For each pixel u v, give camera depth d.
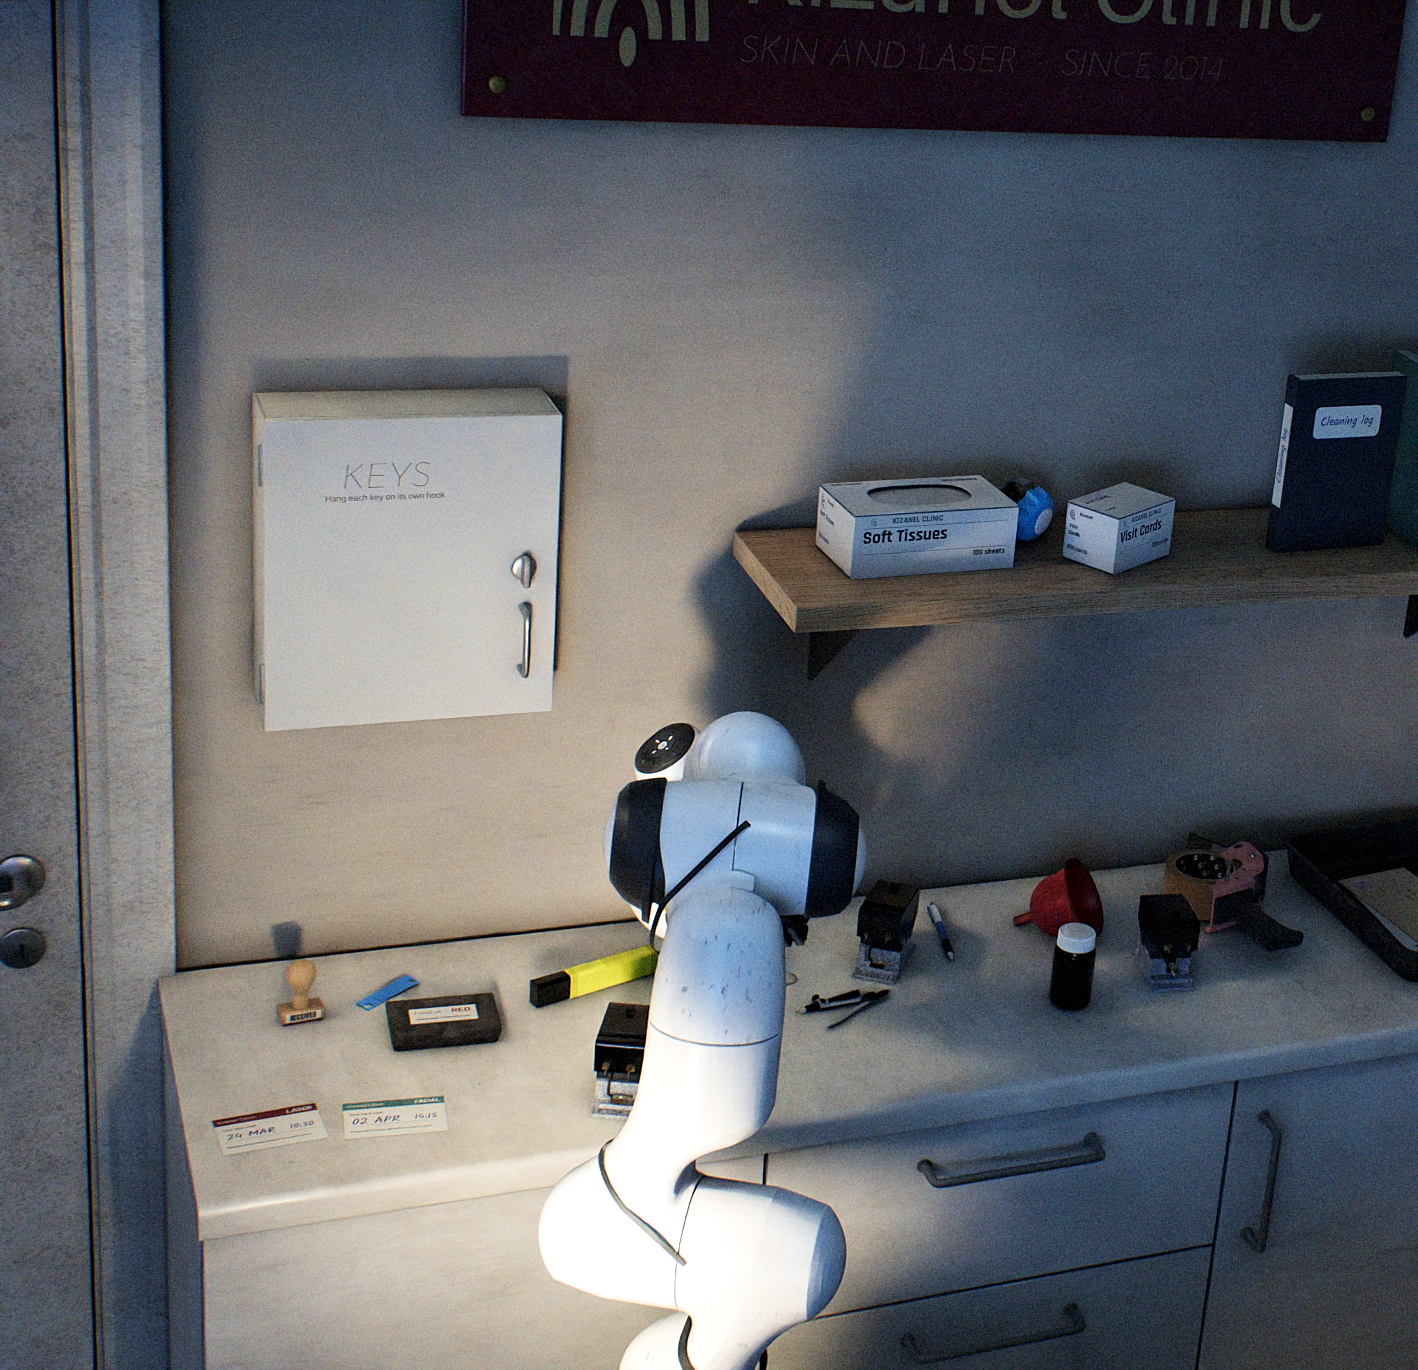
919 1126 2.710
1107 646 3.165
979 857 3.192
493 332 2.695
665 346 2.782
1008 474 3.020
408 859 2.862
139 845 2.706
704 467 2.851
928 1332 2.833
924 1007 2.885
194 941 2.788
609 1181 2.052
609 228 2.710
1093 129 2.871
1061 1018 2.897
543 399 2.698
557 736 2.888
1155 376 3.060
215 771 2.731
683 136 2.710
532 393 2.714
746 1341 2.070
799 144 2.768
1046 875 3.246
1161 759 3.260
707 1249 2.046
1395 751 3.421
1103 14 2.828
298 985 2.687
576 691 2.879
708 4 2.635
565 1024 2.765
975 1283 2.838
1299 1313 3.070
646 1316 2.663
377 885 2.857
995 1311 2.864
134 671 2.640
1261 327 3.100
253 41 2.493
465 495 2.641
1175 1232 2.939
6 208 2.446
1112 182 2.946
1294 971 3.064
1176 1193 2.919
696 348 2.799
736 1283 2.044
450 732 2.831
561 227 2.687
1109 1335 2.951
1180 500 3.136
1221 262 3.045
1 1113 2.757
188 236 2.530
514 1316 2.593
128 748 2.666
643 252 2.735
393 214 2.608
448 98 2.591
